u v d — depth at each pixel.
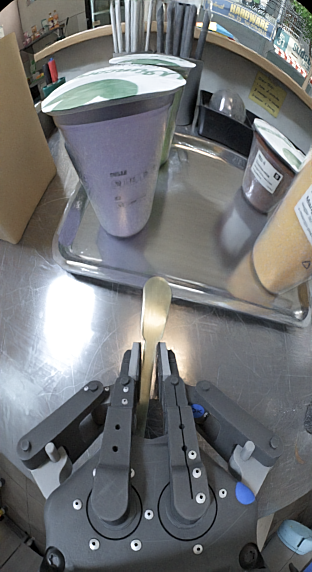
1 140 0.082
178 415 0.064
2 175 0.104
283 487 0.098
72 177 0.196
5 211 0.126
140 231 0.170
